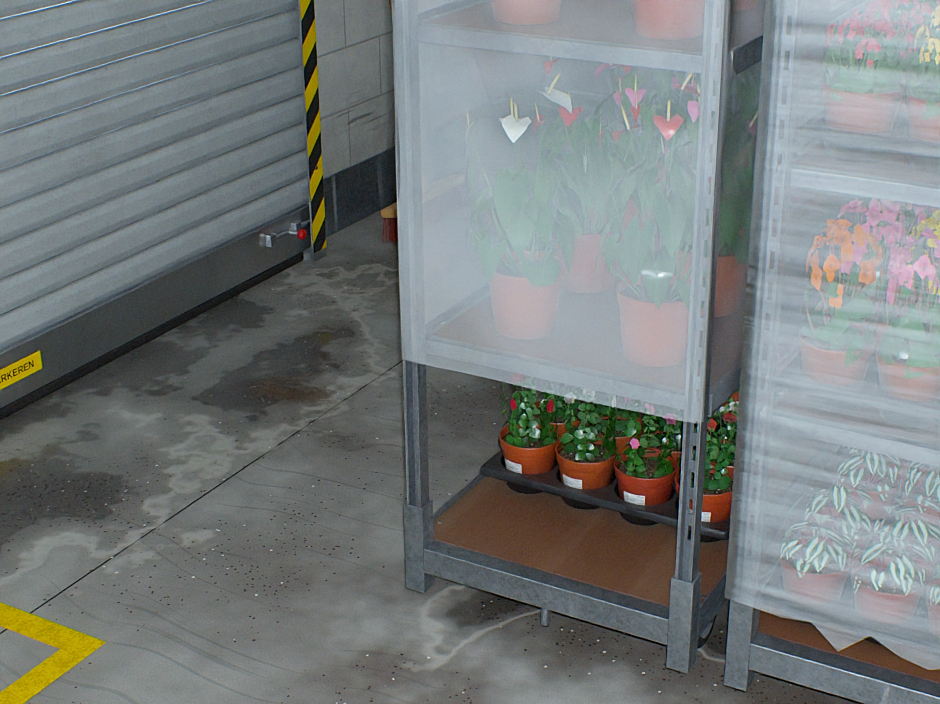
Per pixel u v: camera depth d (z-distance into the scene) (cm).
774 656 244.6
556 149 284.0
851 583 252.9
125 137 390.6
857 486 274.7
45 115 364.6
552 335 264.1
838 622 244.1
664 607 256.2
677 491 274.9
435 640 283.0
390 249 483.1
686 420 237.4
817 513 265.3
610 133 281.5
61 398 382.7
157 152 403.6
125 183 393.9
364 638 283.8
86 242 387.6
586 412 297.8
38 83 360.8
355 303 440.5
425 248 483.6
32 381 377.2
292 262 468.0
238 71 426.3
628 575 266.0
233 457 352.1
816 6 247.3
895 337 224.0
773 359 227.4
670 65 221.6
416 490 274.8
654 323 246.7
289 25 443.1
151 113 398.1
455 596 296.8
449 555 272.5
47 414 374.2
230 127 428.7
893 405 225.6
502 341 261.9
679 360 251.9
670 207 239.1
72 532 320.9
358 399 380.4
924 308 232.2
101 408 377.1
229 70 422.7
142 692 268.8
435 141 544.1
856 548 245.4
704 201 225.2
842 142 215.8
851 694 239.8
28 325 372.7
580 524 282.6
